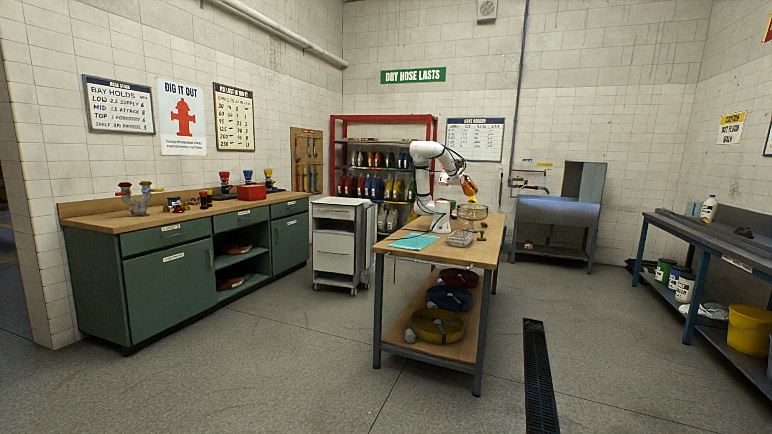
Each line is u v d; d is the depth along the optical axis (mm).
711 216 2996
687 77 3749
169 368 2033
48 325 2143
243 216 2872
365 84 5122
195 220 2437
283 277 3530
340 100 5256
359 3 4948
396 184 4789
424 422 1689
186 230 2377
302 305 2911
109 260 2012
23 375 1931
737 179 2881
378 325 2034
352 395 1859
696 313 2431
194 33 2858
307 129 4480
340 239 3037
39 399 1756
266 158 3828
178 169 2842
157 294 2223
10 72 1859
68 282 2200
